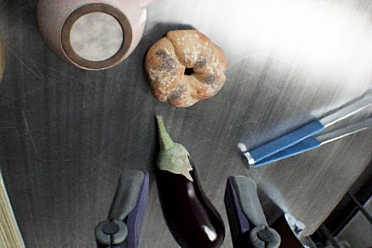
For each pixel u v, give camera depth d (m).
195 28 0.313
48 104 0.310
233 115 0.412
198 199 0.396
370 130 0.570
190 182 0.384
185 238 0.405
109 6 0.190
